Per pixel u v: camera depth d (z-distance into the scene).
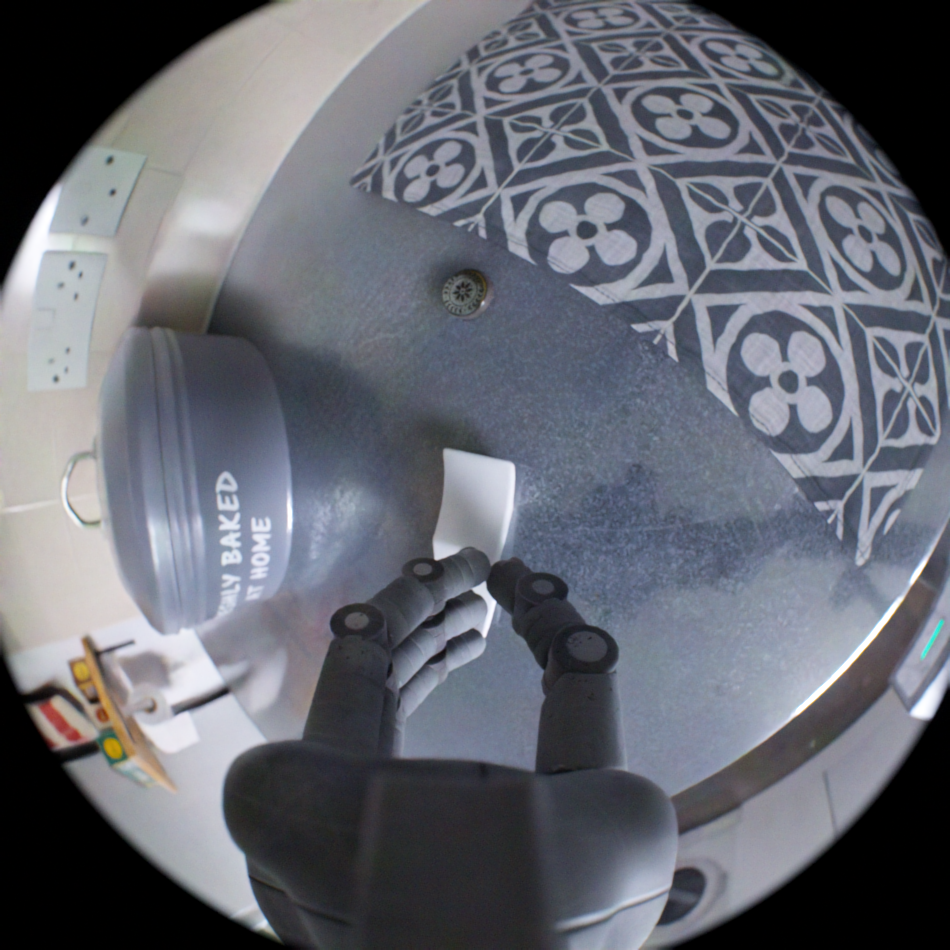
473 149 0.154
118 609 0.365
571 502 0.157
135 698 0.347
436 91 0.157
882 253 0.064
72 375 0.183
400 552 0.204
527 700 0.177
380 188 0.186
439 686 0.205
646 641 0.145
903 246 0.054
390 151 0.180
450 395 0.178
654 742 0.144
